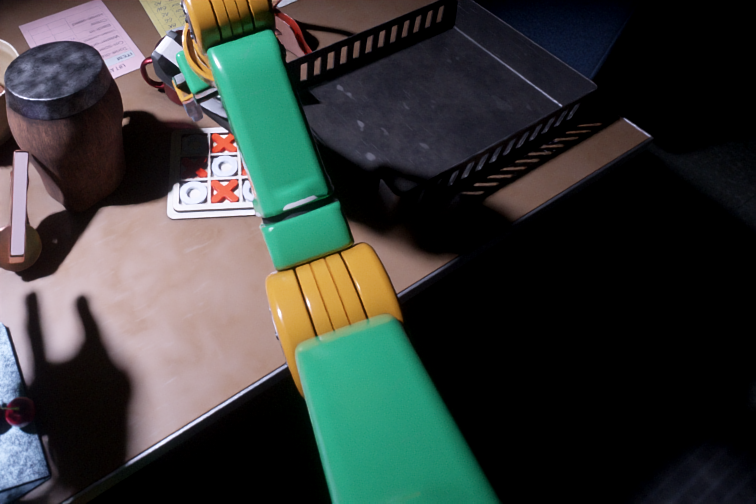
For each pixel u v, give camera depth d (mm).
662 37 2039
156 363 574
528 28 1271
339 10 978
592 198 1570
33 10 996
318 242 327
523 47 828
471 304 1189
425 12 884
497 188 715
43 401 551
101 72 624
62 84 606
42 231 684
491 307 1157
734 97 1826
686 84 1872
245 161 342
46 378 566
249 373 566
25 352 585
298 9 982
